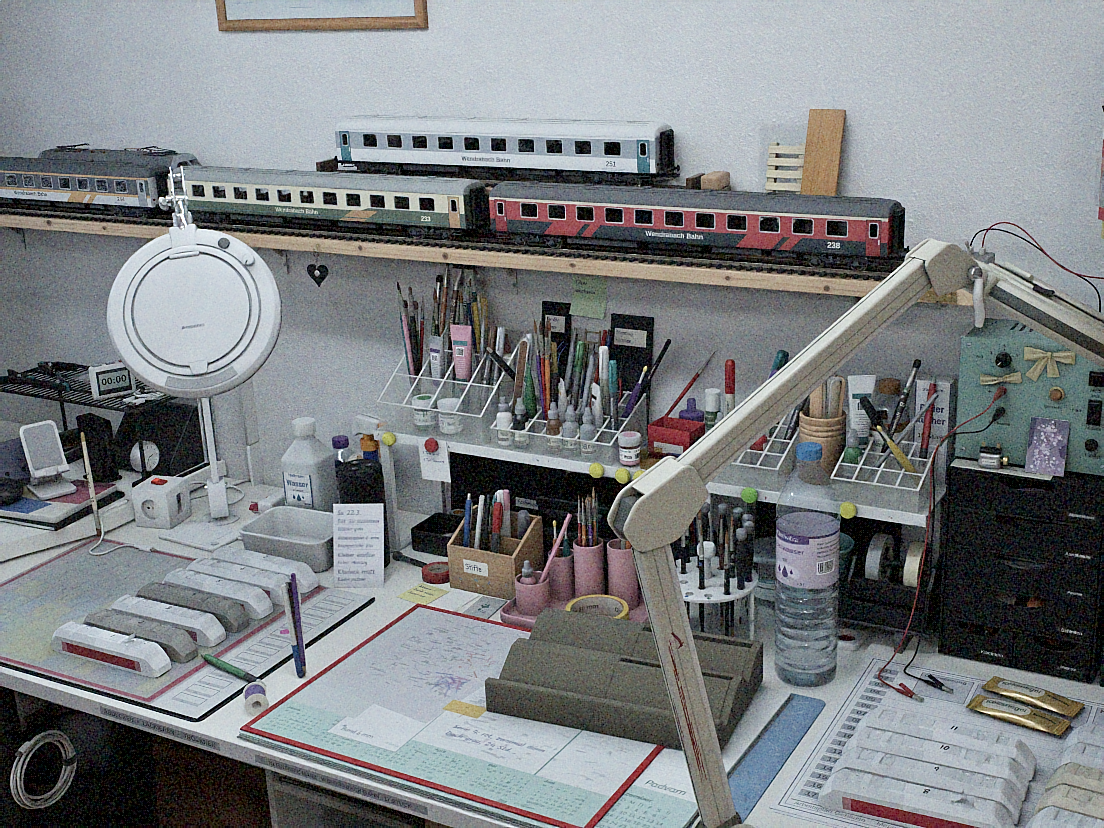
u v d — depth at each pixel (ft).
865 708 5.918
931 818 5.061
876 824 5.142
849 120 6.367
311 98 7.832
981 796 5.117
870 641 6.568
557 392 7.202
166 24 8.191
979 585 6.140
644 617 6.871
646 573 4.253
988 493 5.993
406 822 8.043
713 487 6.609
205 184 7.710
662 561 4.267
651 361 7.210
